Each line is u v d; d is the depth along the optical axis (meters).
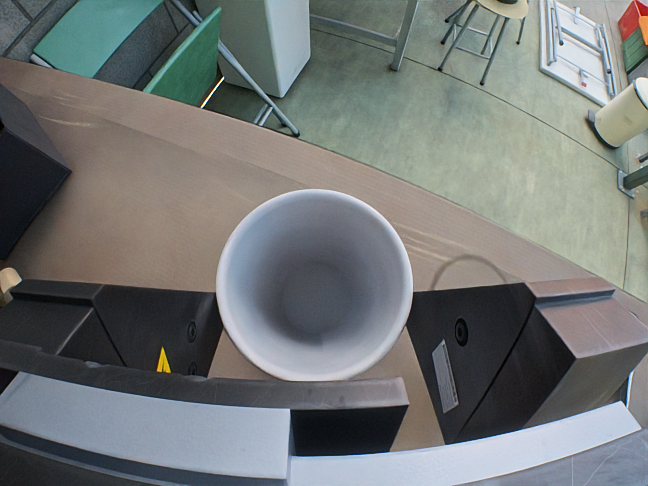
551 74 1.400
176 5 0.734
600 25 1.539
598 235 1.175
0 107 0.182
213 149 0.254
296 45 1.164
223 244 0.233
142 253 0.231
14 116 0.201
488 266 0.230
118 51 0.746
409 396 0.206
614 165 1.278
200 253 0.232
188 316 0.094
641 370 0.203
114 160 0.253
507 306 0.059
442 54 1.420
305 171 0.249
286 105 1.315
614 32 1.609
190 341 0.094
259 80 1.231
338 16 1.485
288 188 0.245
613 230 1.182
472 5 1.559
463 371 0.077
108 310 0.052
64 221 0.238
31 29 0.471
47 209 0.241
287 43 1.081
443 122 1.302
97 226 0.237
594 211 1.206
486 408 0.063
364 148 1.260
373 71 1.373
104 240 0.234
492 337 0.064
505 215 1.193
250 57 1.100
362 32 1.236
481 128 1.301
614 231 1.181
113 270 0.227
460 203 1.204
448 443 0.080
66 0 0.511
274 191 0.244
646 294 1.099
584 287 0.051
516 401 0.052
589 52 1.464
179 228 0.237
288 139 0.256
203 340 0.106
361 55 1.401
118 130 0.262
